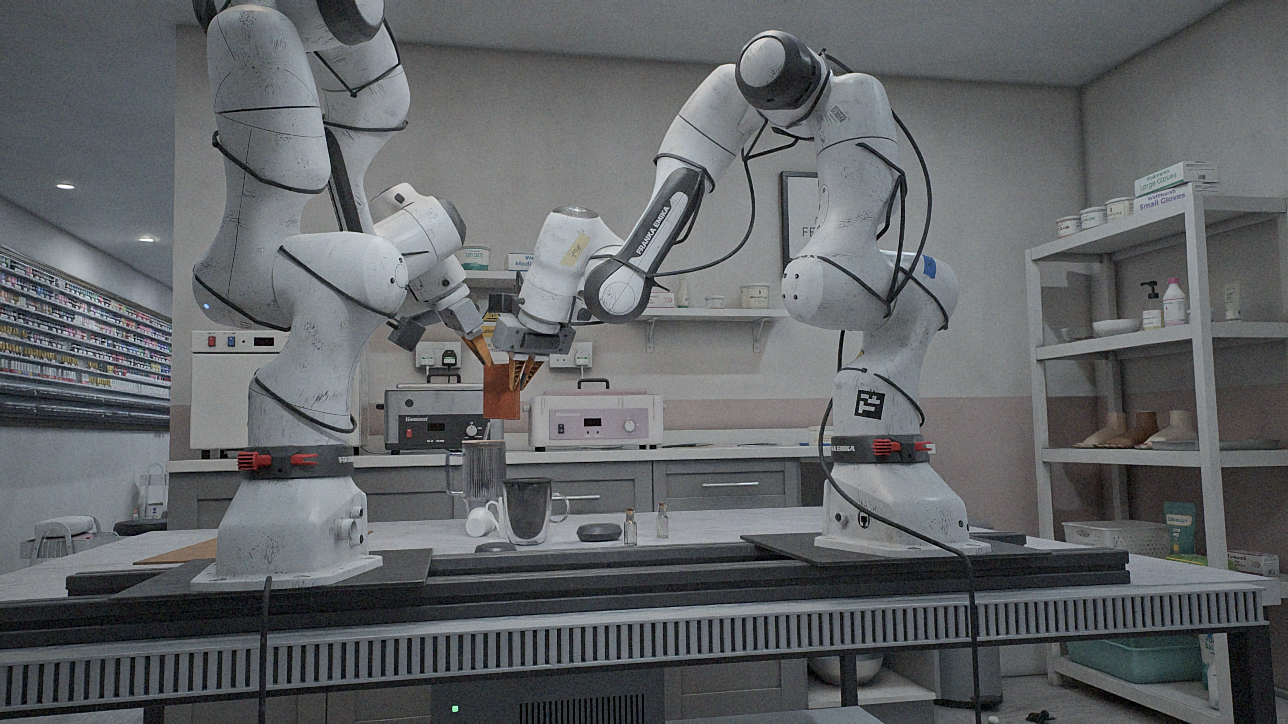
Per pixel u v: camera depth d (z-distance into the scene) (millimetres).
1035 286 3467
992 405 3574
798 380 3419
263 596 872
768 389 3392
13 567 5259
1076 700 3179
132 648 896
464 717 1543
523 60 3298
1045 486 3410
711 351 3358
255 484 1003
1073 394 3651
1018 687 3343
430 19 3046
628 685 1601
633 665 1010
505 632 947
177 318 2995
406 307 3146
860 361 1208
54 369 5700
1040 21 3156
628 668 1009
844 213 1201
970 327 3582
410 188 1442
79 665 869
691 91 3420
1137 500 3457
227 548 942
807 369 3429
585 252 1437
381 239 1057
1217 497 2665
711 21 3093
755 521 2033
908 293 1194
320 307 1026
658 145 3377
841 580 1075
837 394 1211
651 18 3063
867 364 1193
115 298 6729
